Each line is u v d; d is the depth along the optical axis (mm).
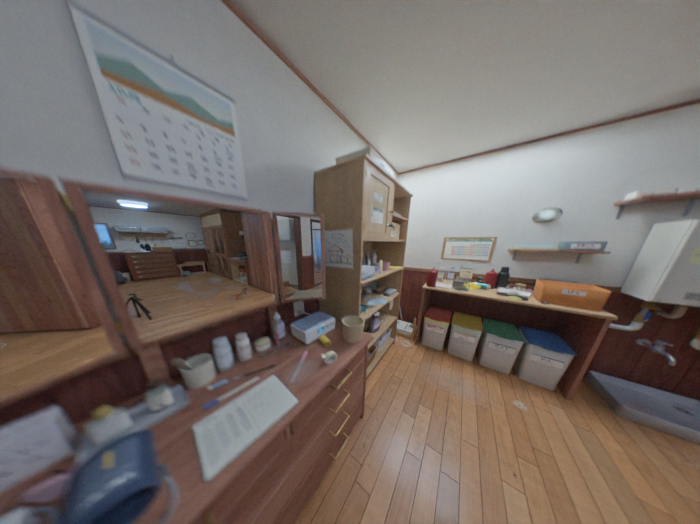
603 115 967
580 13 539
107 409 371
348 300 918
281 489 481
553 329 1339
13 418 357
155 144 446
